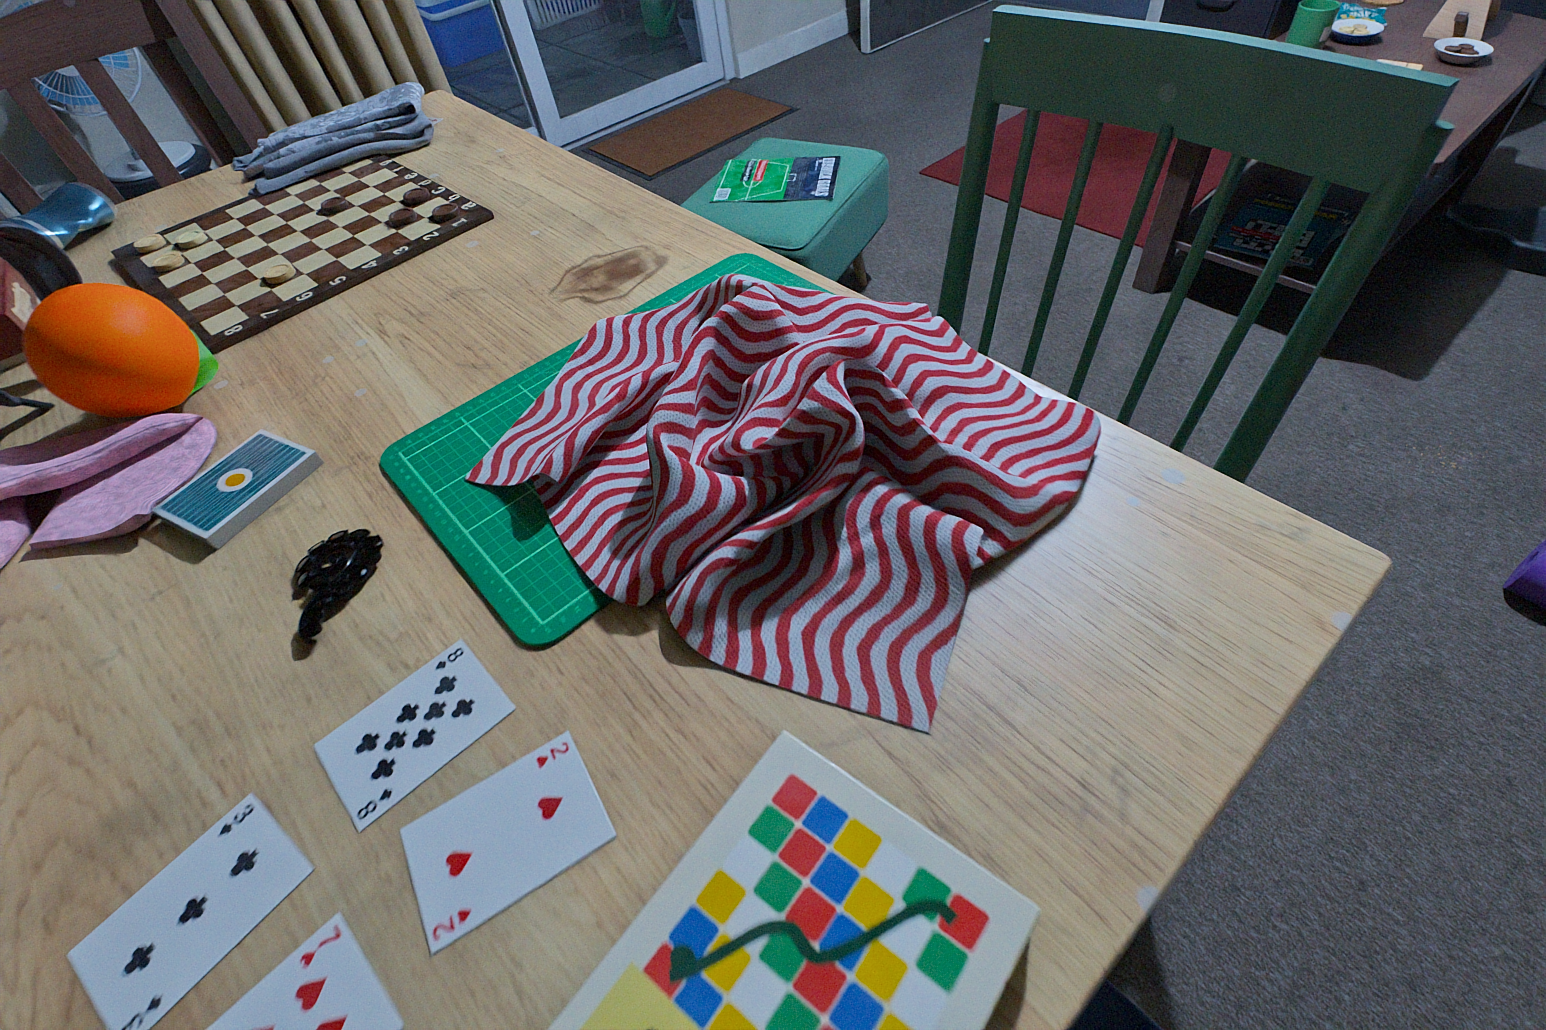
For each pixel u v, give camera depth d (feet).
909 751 1.120
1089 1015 1.692
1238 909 3.083
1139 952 3.017
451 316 2.062
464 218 2.401
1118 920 0.946
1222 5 8.007
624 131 9.211
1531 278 5.629
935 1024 0.834
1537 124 7.192
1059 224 6.798
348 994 0.973
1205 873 3.183
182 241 2.435
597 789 1.127
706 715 1.191
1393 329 5.395
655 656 1.273
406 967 0.990
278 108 6.622
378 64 6.801
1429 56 5.045
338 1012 0.960
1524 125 7.198
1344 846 3.200
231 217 2.579
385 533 1.530
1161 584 1.270
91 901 1.089
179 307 2.191
